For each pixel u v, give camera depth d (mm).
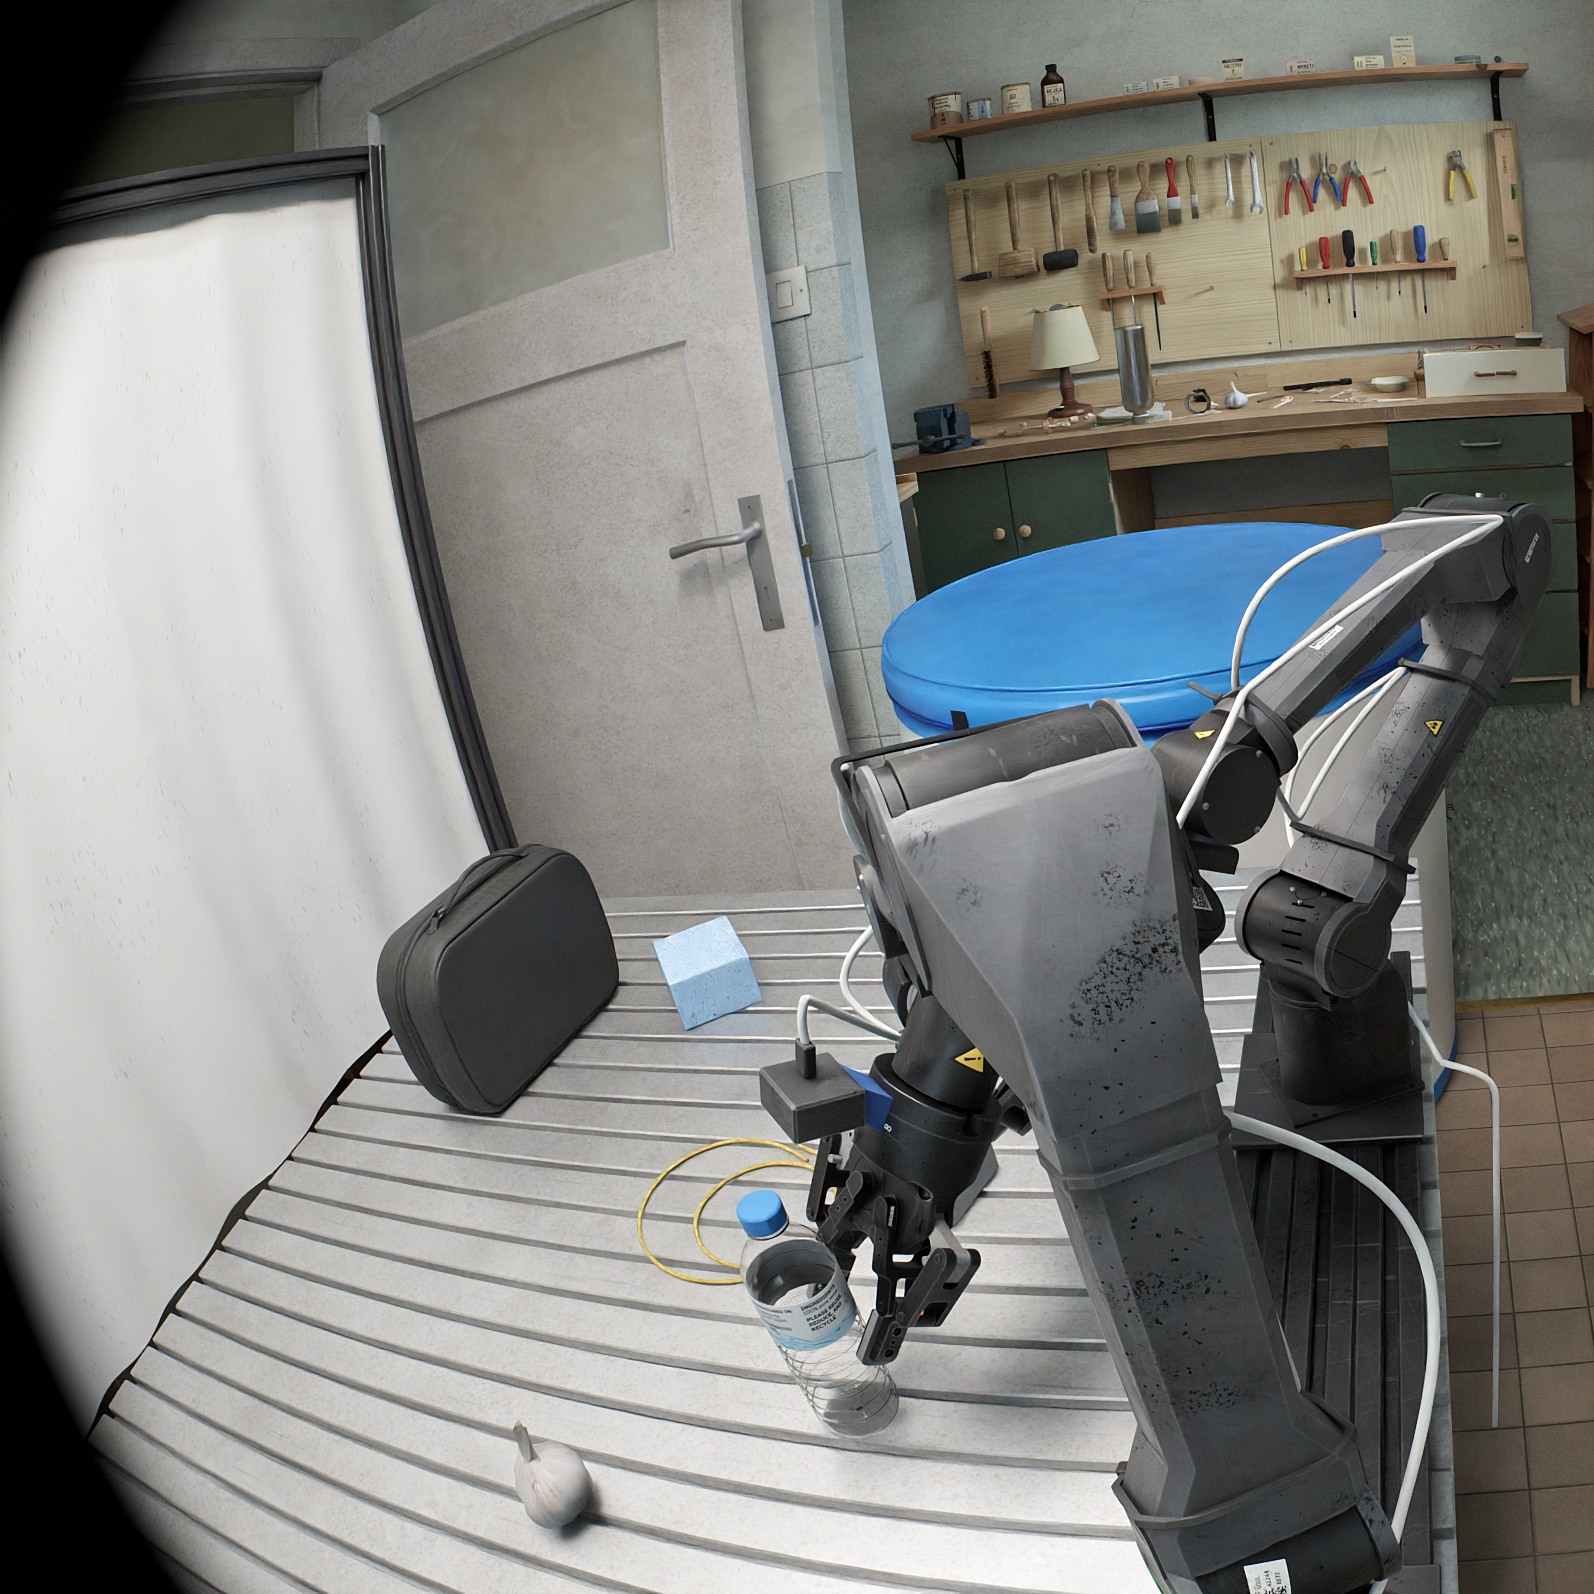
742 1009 1104
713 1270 796
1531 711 3498
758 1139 918
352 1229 789
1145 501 3747
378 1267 752
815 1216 676
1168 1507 373
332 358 979
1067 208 3485
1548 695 3531
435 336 1523
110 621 680
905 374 3734
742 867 1920
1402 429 3189
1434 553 772
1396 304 3587
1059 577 1916
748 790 1862
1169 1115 348
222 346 795
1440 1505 599
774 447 1628
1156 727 1517
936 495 3298
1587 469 3455
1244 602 1703
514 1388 660
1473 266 3527
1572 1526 1265
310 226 896
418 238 1466
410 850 1152
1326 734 1610
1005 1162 893
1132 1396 382
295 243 878
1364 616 773
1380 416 3158
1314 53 3284
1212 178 3440
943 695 1579
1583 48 3236
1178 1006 348
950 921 336
